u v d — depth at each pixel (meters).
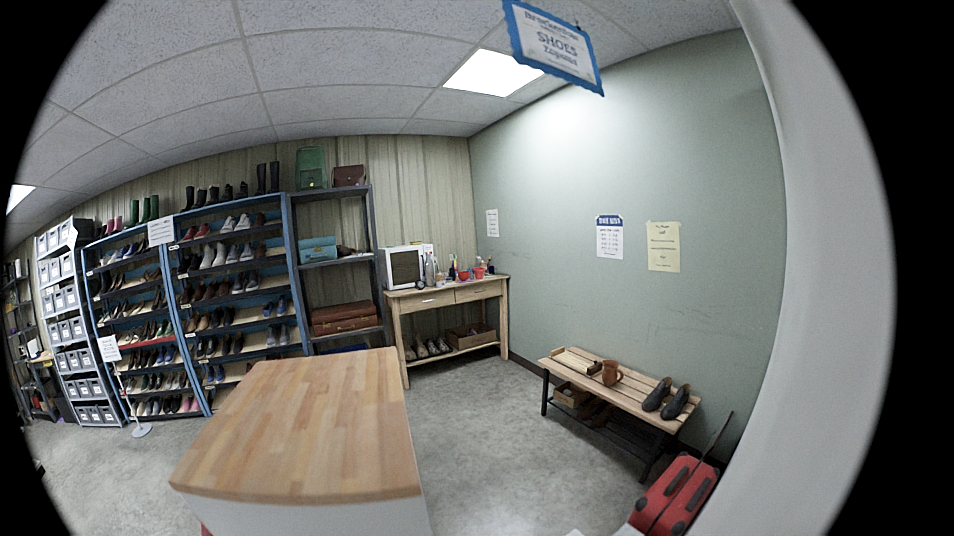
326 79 1.364
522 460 1.569
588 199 1.769
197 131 1.388
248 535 0.422
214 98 1.100
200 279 2.103
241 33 0.680
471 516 1.194
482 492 1.355
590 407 1.680
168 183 1.768
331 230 2.611
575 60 0.743
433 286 2.574
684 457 0.741
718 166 0.897
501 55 1.315
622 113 1.329
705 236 1.065
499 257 2.914
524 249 2.524
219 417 0.651
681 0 0.473
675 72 0.904
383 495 0.469
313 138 2.361
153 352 1.768
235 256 1.991
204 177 1.951
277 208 2.344
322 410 0.742
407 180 2.836
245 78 1.052
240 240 2.240
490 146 2.677
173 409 1.787
